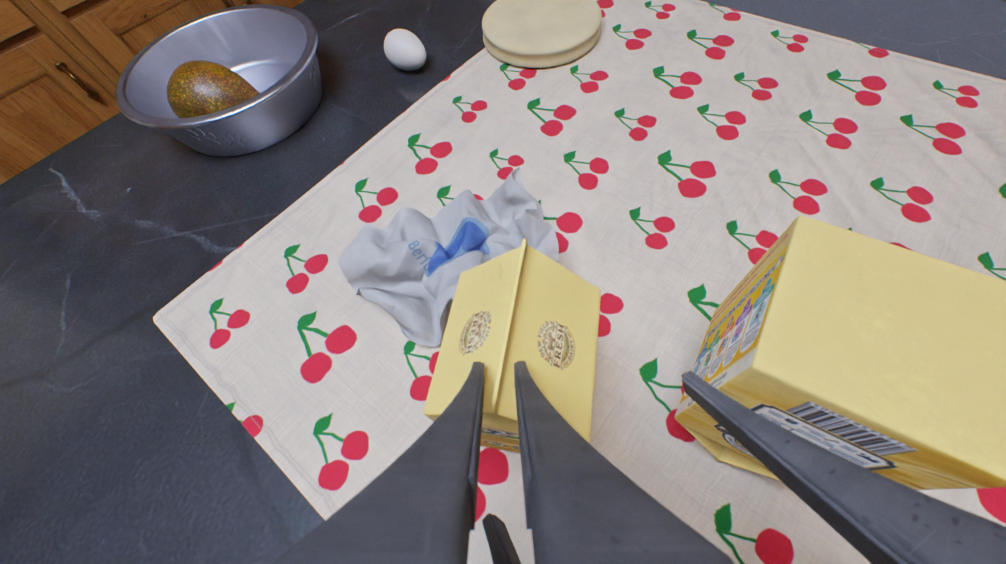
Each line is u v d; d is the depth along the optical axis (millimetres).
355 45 540
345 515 79
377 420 294
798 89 426
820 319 153
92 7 940
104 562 265
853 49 450
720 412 125
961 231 329
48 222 425
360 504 82
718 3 516
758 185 369
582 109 439
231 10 486
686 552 70
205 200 421
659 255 342
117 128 494
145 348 341
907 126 388
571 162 402
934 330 147
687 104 429
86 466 297
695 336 305
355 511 80
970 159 363
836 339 149
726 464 260
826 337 150
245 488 280
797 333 151
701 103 428
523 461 104
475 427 114
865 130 390
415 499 83
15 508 287
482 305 195
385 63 514
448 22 548
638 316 317
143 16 1006
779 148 388
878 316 152
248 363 325
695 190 372
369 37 546
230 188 427
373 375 311
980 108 392
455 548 73
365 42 541
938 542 84
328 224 390
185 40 482
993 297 151
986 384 137
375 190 406
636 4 529
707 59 462
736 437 125
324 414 300
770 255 192
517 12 498
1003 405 134
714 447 251
